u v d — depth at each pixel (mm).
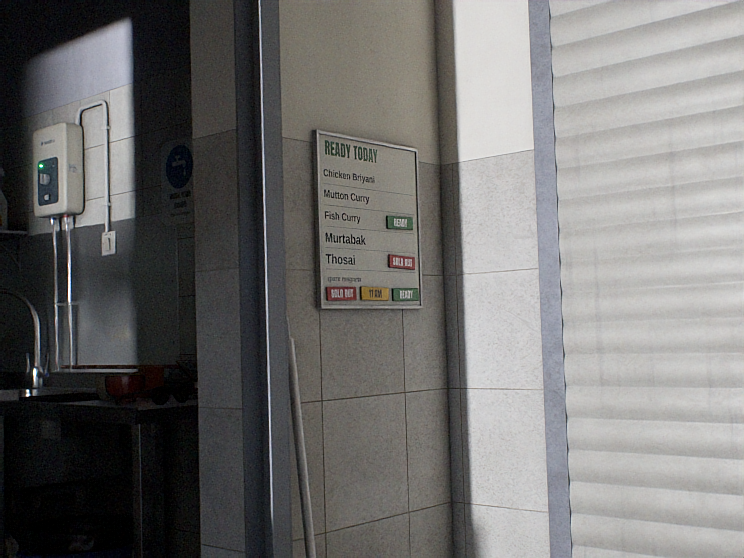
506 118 2508
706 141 2153
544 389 2406
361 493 2334
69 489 3558
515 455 2468
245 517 2061
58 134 3759
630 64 2276
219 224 2135
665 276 2207
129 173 3597
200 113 2187
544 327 2410
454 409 2597
